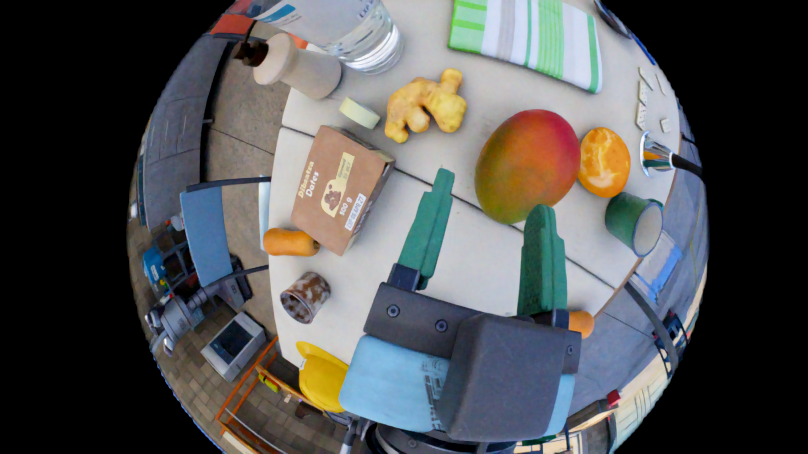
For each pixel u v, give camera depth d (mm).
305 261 387
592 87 162
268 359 1989
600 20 95
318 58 181
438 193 107
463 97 229
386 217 315
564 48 153
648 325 1064
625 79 142
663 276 452
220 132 1107
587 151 192
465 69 212
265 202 692
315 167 253
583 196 242
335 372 496
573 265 288
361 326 432
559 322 76
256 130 1055
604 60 144
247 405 1271
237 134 1090
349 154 238
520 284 112
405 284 80
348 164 243
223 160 1207
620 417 1631
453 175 117
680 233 686
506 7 145
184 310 924
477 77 214
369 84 240
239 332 1769
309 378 458
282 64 134
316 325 474
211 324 1786
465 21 166
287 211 348
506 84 210
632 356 1260
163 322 607
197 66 472
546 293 86
